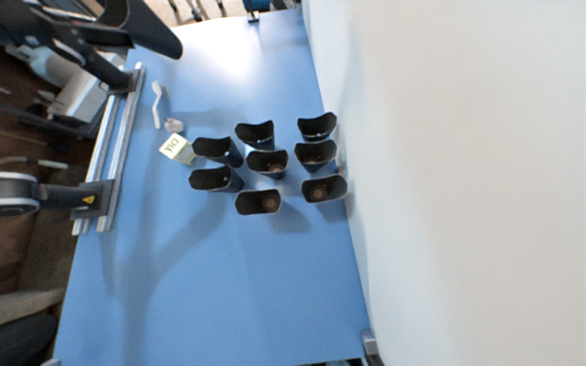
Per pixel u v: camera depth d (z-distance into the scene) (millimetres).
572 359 58
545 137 61
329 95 386
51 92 1323
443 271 121
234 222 386
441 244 120
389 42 146
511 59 68
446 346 125
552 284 63
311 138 338
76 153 1303
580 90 51
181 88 523
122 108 512
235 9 1752
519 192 71
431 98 112
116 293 353
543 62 58
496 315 86
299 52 542
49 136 1279
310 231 371
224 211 396
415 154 135
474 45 81
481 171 86
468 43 83
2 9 146
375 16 161
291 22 591
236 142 451
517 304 76
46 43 181
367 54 188
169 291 349
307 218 380
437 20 98
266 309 330
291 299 333
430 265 134
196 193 413
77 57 388
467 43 84
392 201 179
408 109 135
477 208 91
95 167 433
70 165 1272
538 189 65
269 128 370
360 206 282
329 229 370
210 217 393
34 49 1129
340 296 330
